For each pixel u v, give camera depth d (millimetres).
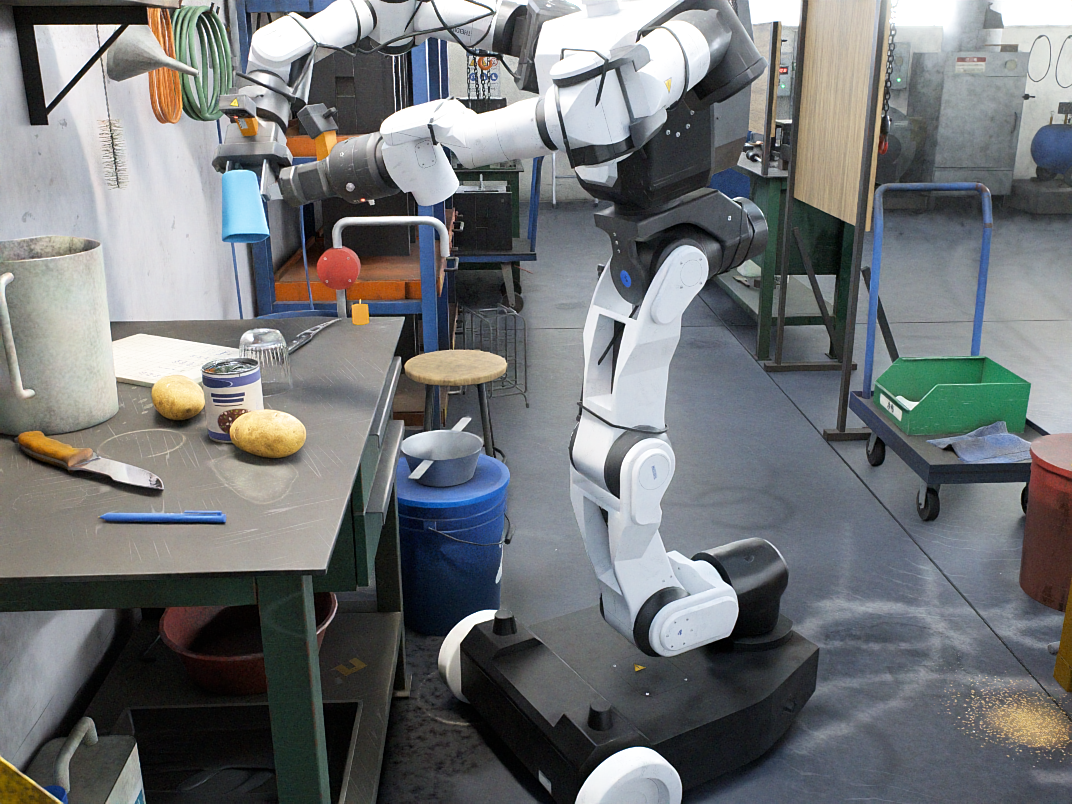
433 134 1325
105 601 1078
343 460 1323
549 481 3329
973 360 3368
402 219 2850
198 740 1748
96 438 1404
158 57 2109
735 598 1998
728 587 1983
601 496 1882
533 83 1789
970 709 2164
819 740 2069
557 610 2557
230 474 1281
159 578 1040
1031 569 2594
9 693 1644
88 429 1438
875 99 3296
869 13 3350
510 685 1931
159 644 2051
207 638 2047
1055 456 2516
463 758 2021
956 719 2132
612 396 1771
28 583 1068
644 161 1601
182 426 1448
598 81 1243
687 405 4040
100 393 1449
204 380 1365
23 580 1033
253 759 1700
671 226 1781
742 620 2058
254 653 1819
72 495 1222
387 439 1912
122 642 2142
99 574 1036
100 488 1241
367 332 1933
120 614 2134
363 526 1600
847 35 3558
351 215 3795
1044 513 2520
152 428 1440
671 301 1720
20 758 1677
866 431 3668
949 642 2410
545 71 1654
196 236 2738
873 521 3033
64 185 1895
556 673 1963
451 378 2862
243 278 3249
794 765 1997
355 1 1744
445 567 2375
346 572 1622
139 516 1145
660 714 1875
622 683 1968
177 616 1986
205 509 1182
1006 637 2429
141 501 1205
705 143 1643
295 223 4133
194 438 1402
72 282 1376
